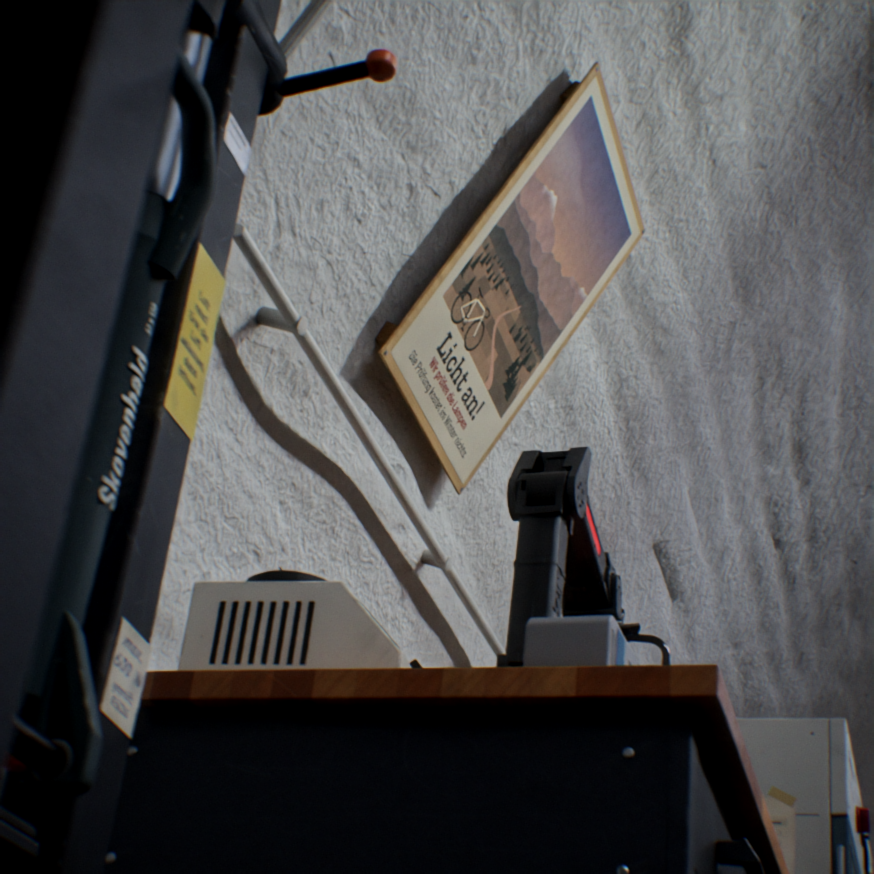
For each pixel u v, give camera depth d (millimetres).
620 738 1427
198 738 1545
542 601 1853
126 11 419
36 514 364
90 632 952
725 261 3194
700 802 1456
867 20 2978
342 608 1651
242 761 1519
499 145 2440
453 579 2683
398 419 2470
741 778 1582
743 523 3939
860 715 5510
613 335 2995
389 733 1492
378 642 1622
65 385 380
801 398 3742
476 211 2459
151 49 432
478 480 2776
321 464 2310
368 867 1432
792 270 3366
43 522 367
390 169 2251
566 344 2854
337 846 1450
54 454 373
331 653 1628
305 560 2331
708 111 2819
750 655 4448
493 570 2931
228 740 1535
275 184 2042
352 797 1470
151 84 431
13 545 354
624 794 1400
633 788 1401
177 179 940
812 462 3983
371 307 2327
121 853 1506
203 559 2094
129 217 415
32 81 400
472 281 2430
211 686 1545
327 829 1461
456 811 1435
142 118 425
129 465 1007
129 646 966
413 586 2660
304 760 1502
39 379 368
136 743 1561
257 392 2146
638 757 1413
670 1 2594
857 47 3021
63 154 385
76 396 384
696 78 2741
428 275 2418
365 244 2267
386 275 2335
